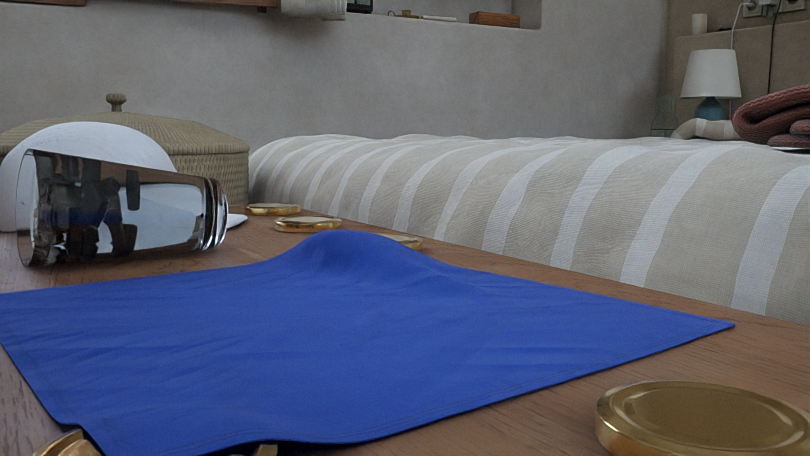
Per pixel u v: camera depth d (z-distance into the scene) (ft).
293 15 7.288
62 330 1.188
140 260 1.875
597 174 1.971
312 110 7.864
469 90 8.864
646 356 1.077
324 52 7.858
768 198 1.530
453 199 2.435
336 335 1.165
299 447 0.762
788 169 1.573
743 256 1.501
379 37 8.170
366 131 8.221
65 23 6.554
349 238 1.702
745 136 2.461
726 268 1.515
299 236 2.322
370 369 0.995
